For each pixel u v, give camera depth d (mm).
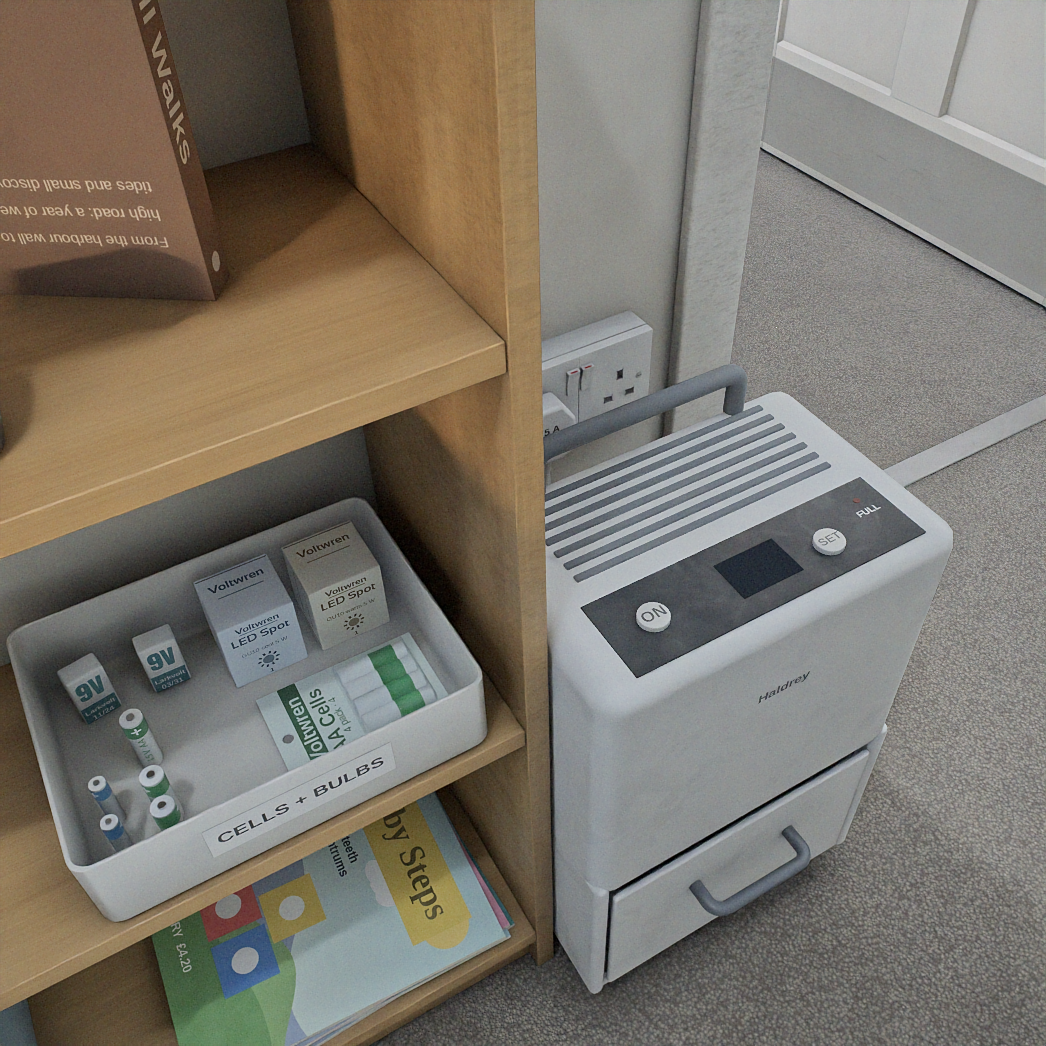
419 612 741
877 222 1934
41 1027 887
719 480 753
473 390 540
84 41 422
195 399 453
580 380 864
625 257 850
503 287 456
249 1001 878
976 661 1222
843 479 753
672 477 760
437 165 470
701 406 998
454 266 498
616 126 765
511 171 418
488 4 373
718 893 929
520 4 376
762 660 679
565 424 851
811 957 986
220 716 716
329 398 451
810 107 1982
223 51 572
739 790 802
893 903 1020
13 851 653
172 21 550
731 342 961
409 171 504
